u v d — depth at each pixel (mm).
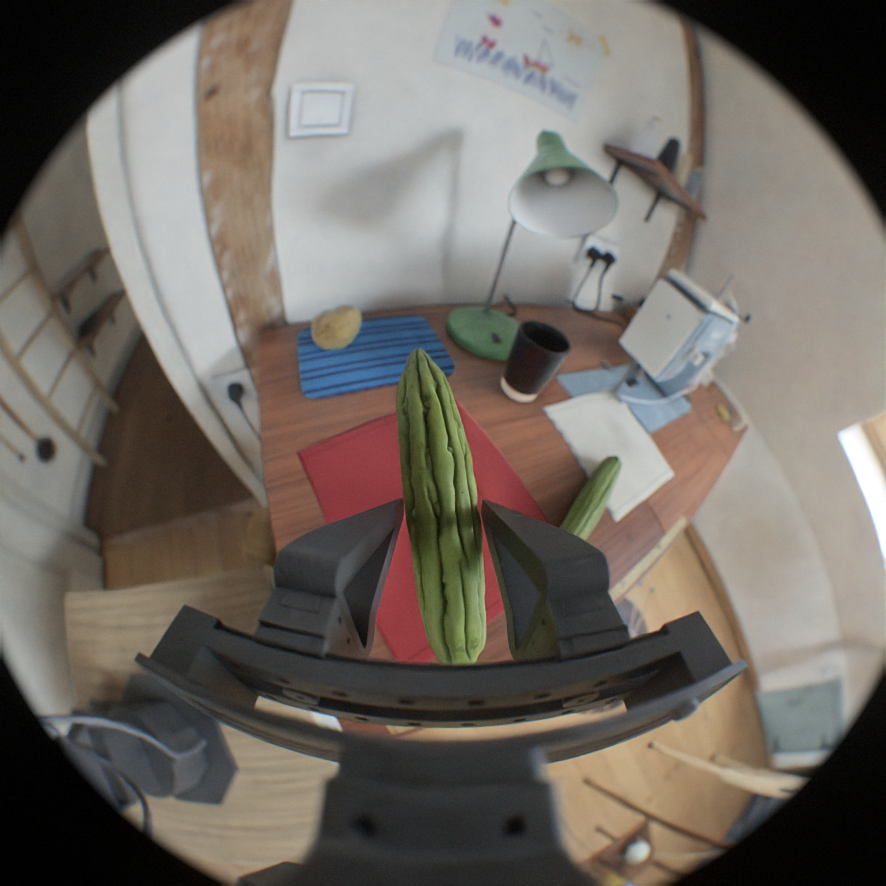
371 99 187
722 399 685
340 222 340
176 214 190
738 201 328
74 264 428
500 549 116
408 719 53
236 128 143
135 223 154
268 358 371
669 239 598
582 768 546
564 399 445
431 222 401
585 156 339
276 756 171
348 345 412
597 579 65
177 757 86
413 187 335
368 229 370
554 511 323
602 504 295
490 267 531
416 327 471
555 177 236
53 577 264
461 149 297
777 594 692
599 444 402
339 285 434
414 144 270
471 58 153
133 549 661
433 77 176
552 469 358
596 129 282
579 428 412
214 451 1004
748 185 257
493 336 465
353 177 286
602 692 56
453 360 441
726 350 399
